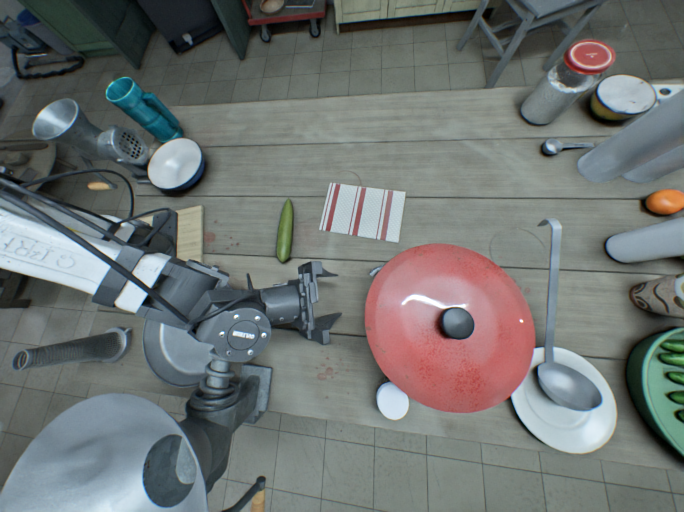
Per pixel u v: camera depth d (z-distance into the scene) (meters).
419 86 1.615
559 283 0.456
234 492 1.097
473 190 0.532
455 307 0.281
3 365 1.443
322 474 1.071
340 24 1.810
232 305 0.224
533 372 0.416
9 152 1.629
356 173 0.585
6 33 2.188
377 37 1.800
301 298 0.316
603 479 0.939
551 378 0.408
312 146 0.626
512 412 0.409
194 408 0.311
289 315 0.315
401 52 1.724
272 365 0.484
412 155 0.578
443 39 1.705
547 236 0.483
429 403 0.293
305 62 1.828
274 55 1.897
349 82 1.709
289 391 0.466
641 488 0.917
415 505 0.996
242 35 1.879
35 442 0.213
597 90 0.506
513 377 0.285
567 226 0.483
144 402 0.211
